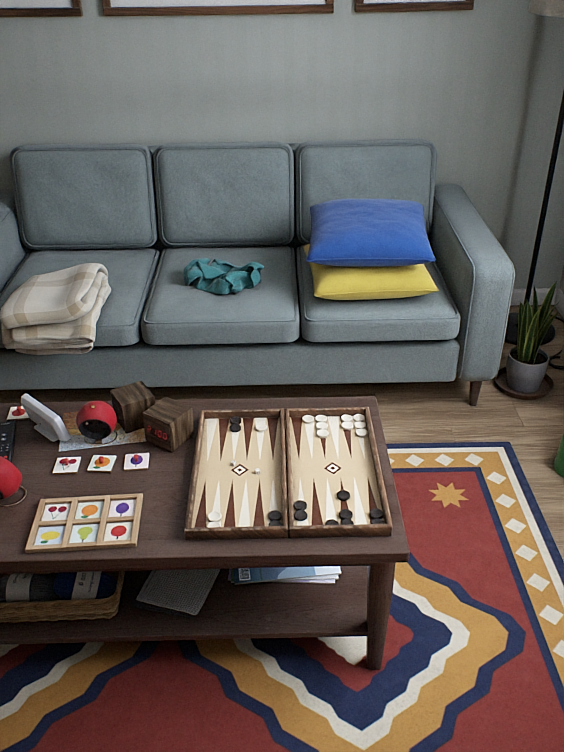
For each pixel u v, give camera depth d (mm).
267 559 1598
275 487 1766
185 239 2986
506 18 2858
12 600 1808
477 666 1858
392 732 1716
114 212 2930
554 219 3288
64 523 1668
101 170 2881
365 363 2650
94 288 2506
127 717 1757
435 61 2934
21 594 1806
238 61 2924
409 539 2224
